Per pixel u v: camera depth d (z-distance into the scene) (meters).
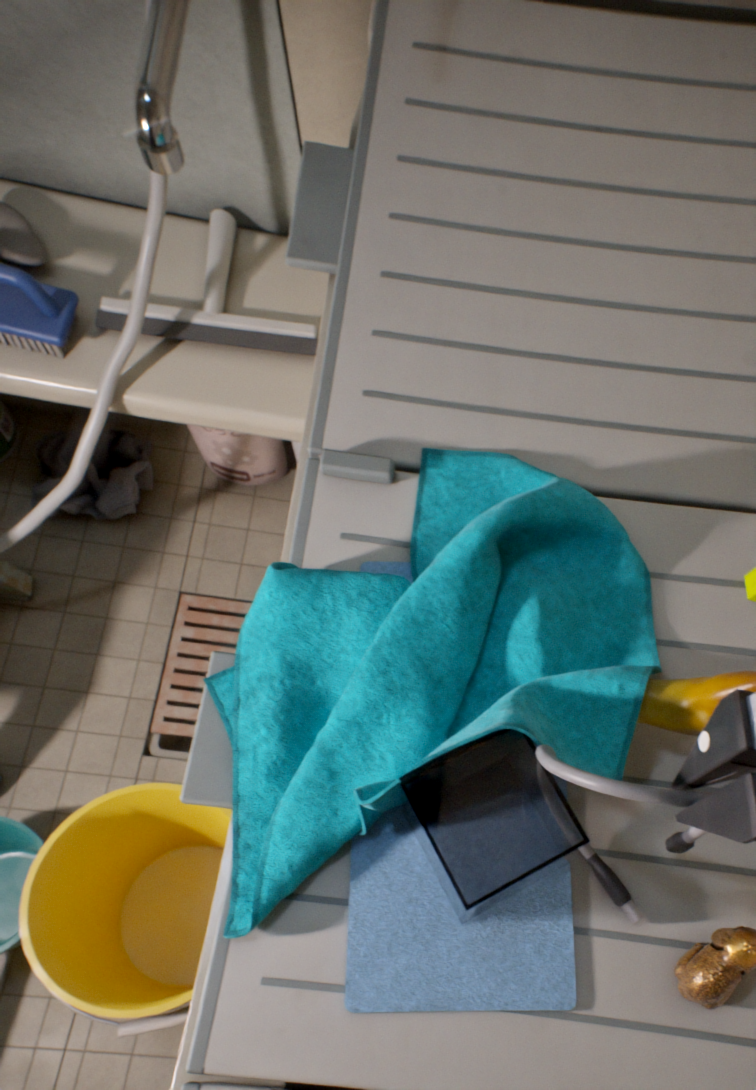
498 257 0.701
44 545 1.226
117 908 1.083
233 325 0.967
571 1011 0.545
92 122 0.945
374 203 0.708
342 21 0.823
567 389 0.672
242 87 0.887
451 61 0.748
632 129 0.739
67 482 0.978
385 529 0.632
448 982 0.543
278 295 0.998
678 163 0.732
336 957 0.547
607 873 0.557
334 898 0.556
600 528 0.619
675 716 0.539
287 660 0.588
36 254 0.965
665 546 0.639
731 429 0.668
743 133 0.742
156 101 0.564
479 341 0.680
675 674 0.611
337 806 0.555
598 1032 0.542
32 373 0.954
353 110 0.890
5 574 1.146
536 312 0.689
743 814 0.371
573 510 0.606
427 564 0.613
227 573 1.229
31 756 1.144
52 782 1.136
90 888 1.018
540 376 0.674
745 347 0.689
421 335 0.679
